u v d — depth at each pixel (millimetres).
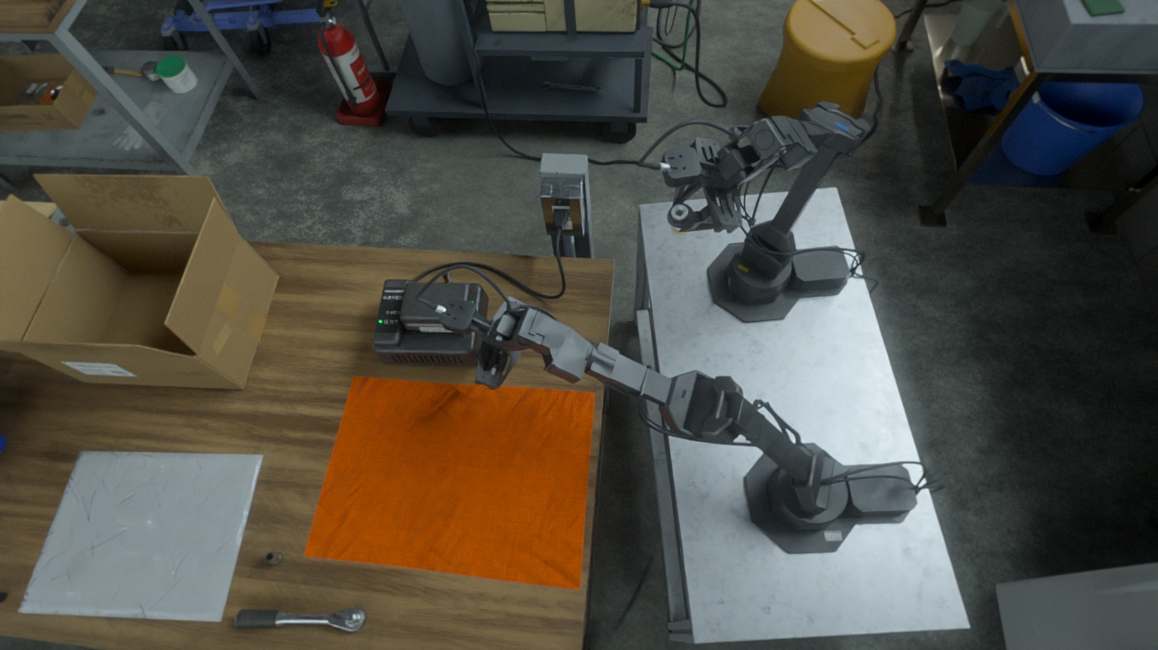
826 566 1168
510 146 2436
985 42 2347
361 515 1083
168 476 1141
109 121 2419
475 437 1129
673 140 2460
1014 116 1761
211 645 1010
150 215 1163
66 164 2377
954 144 2150
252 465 1138
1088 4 1477
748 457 1268
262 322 1260
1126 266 2078
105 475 1151
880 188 2288
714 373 1353
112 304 1298
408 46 2572
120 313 1296
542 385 1165
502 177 2442
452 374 1189
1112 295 2037
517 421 1137
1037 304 2042
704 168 899
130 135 2369
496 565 1030
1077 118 2070
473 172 2464
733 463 1265
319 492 1107
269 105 2714
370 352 1222
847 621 1126
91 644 1024
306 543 1070
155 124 2386
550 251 2274
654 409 1839
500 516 1064
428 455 1121
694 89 2571
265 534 1082
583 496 1069
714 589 1165
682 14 2773
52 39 1813
